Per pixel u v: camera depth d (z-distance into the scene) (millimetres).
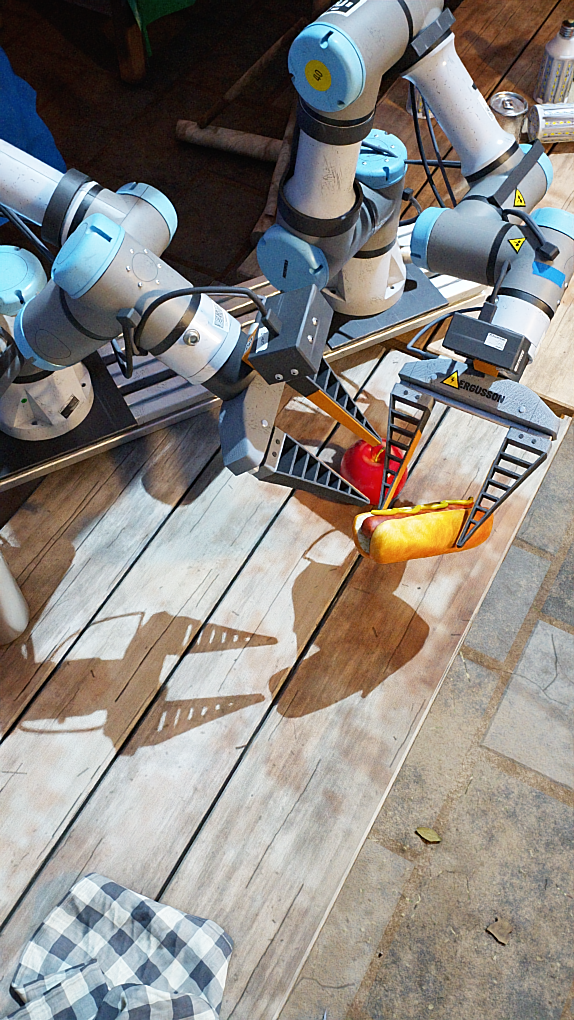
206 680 993
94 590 1051
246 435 727
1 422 1091
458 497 1127
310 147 931
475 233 897
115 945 851
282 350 681
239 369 734
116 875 885
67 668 998
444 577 1067
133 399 1148
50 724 965
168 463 1148
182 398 1151
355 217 1008
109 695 983
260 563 1072
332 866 893
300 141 943
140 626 1027
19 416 1079
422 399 890
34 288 959
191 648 1014
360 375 1230
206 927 848
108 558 1074
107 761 946
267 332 702
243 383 740
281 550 1082
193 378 733
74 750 950
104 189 800
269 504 1117
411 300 1241
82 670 998
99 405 1135
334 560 1076
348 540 1091
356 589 1056
